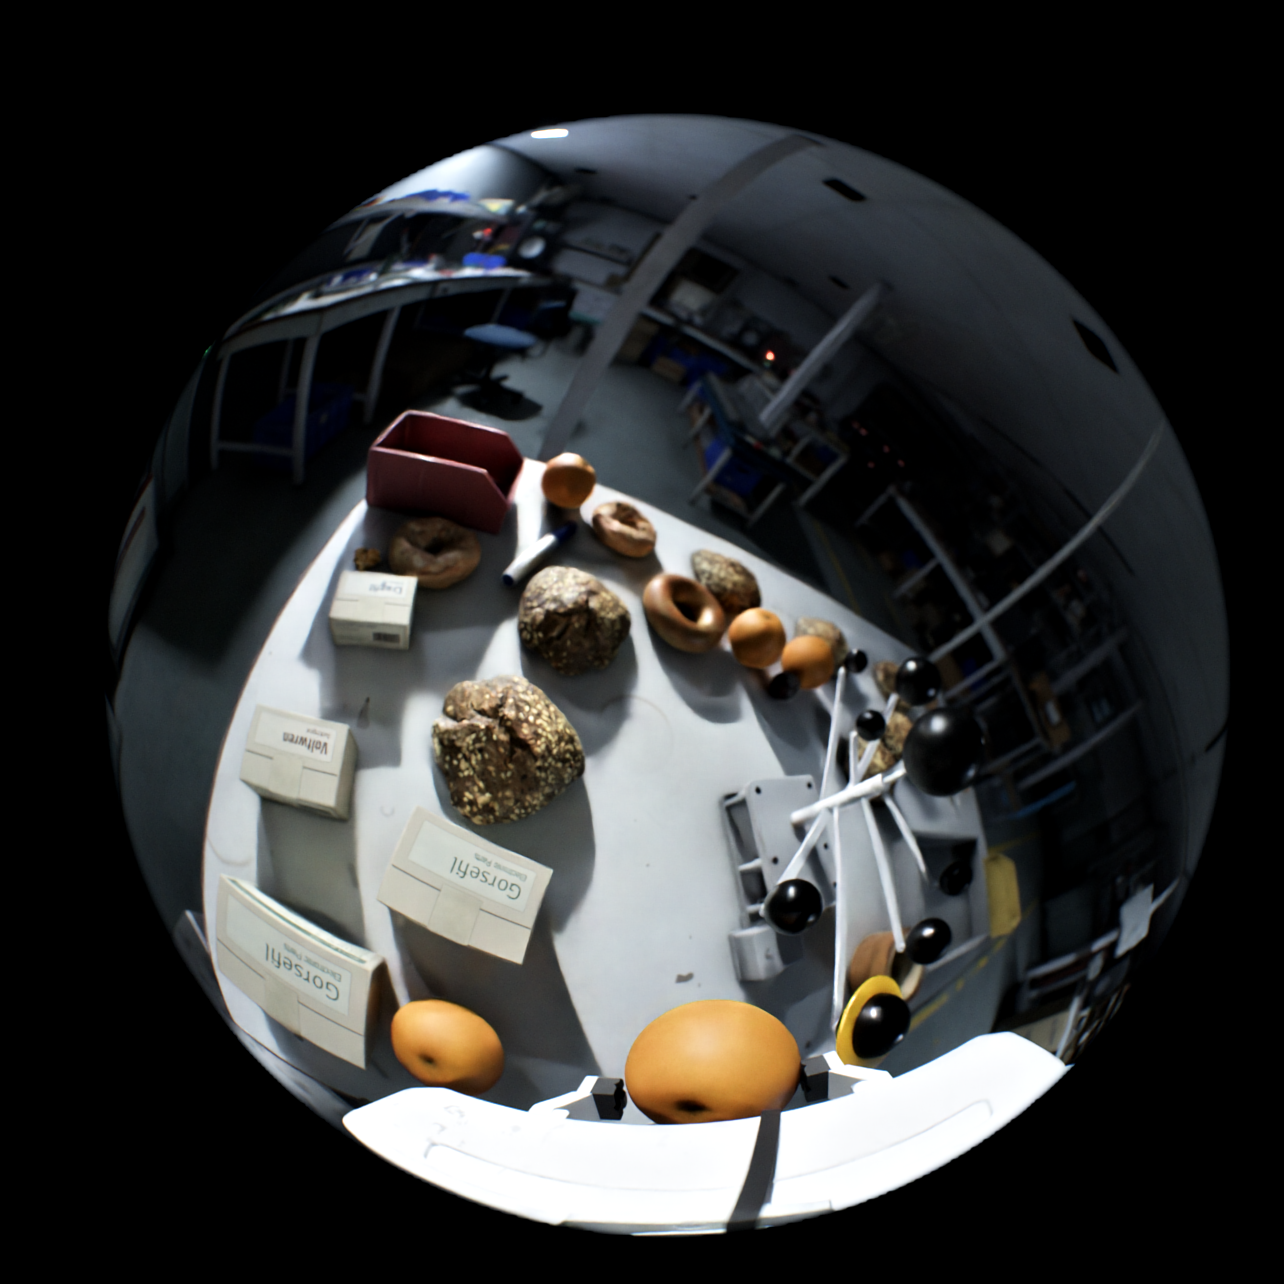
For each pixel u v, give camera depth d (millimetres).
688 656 449
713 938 286
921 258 854
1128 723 3246
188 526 558
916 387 4357
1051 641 5182
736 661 488
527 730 264
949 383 2801
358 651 258
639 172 1090
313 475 1056
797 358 4764
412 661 282
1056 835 4154
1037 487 2806
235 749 158
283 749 162
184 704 465
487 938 173
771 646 446
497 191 989
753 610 466
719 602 510
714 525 2354
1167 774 1405
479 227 1279
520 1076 153
